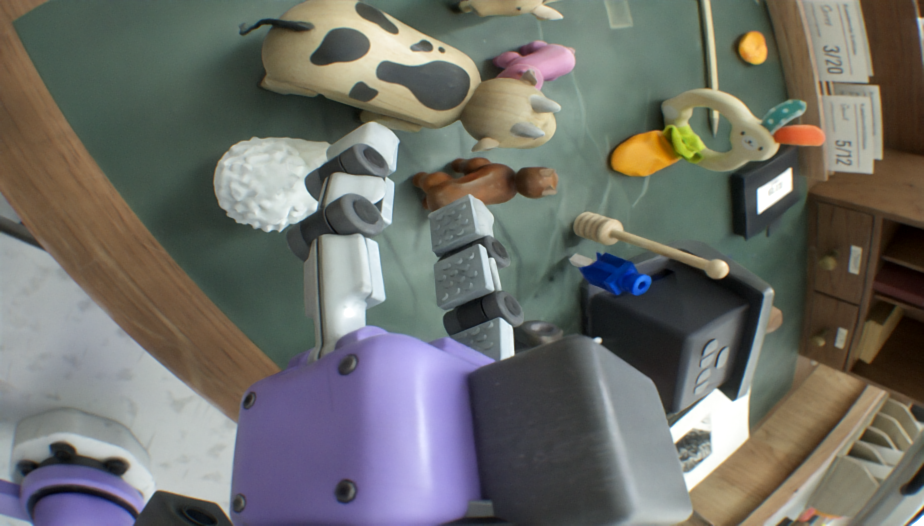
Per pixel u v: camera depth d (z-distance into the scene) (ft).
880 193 1.567
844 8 1.091
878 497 0.774
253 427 0.267
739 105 0.972
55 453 1.007
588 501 0.190
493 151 0.958
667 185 1.253
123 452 1.154
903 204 1.466
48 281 1.045
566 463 0.209
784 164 1.458
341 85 0.561
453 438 0.235
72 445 1.058
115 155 0.625
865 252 1.661
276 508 0.215
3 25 0.438
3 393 1.027
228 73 0.667
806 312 2.168
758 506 2.259
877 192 1.579
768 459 2.558
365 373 0.244
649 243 0.992
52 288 1.057
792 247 1.817
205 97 0.665
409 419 0.225
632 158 1.091
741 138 1.001
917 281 1.583
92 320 1.145
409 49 0.571
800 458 2.462
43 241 0.605
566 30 0.931
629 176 1.169
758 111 1.371
